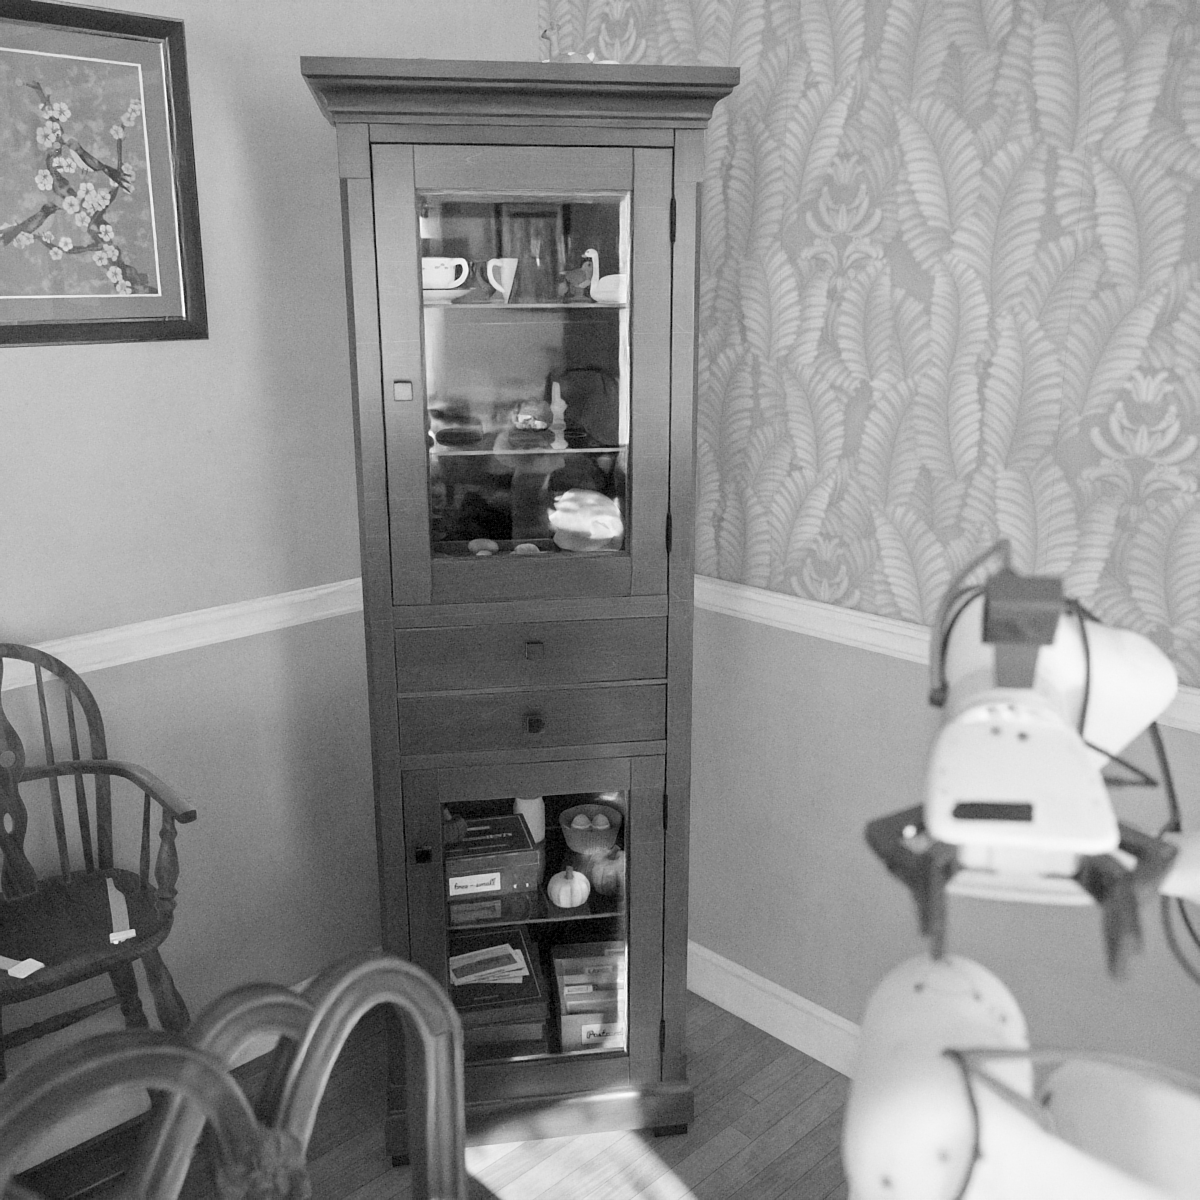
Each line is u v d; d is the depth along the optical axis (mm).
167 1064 818
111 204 1884
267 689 2259
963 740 721
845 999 2308
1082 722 805
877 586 2082
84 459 1942
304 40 2073
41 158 1800
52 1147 2109
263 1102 871
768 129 2070
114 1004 1997
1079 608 820
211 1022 847
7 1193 744
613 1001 2227
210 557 2128
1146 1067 660
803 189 2042
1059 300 1764
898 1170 595
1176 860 652
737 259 2168
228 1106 840
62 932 1758
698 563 2372
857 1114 618
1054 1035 1996
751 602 2278
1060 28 1692
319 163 2136
